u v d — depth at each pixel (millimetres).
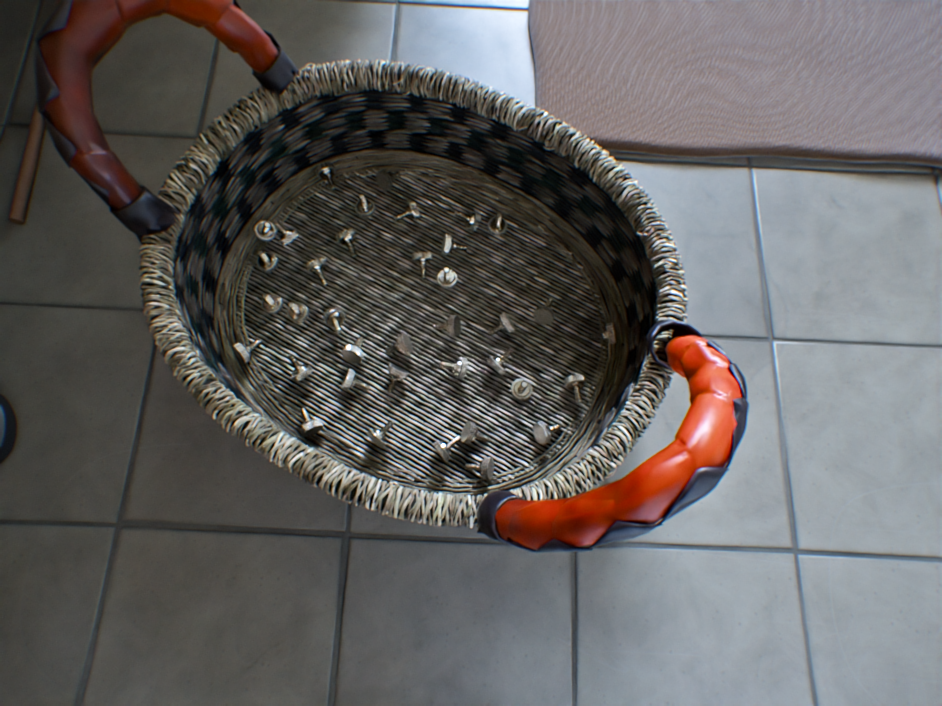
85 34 328
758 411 498
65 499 465
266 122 450
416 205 540
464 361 477
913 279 538
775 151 565
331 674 434
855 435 494
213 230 474
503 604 449
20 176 535
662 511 249
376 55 599
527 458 474
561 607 449
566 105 575
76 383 492
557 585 454
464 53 602
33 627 438
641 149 563
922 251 547
